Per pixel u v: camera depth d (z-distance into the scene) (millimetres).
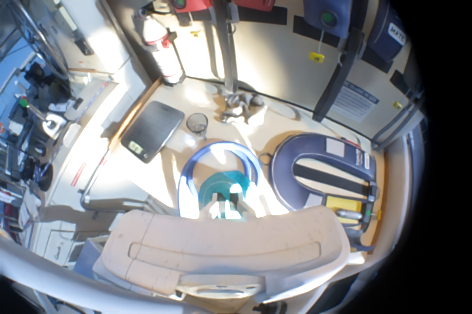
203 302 590
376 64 102
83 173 597
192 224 106
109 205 810
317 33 175
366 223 134
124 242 88
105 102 613
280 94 442
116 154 515
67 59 751
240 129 447
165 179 425
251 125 416
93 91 698
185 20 327
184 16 316
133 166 472
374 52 91
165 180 423
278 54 328
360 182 223
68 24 336
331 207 228
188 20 323
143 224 109
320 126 369
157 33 391
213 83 573
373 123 219
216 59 471
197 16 301
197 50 476
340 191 249
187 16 312
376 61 98
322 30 154
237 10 241
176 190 400
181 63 571
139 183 437
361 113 246
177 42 482
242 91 519
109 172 755
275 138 401
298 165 336
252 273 53
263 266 57
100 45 479
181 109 544
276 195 304
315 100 362
